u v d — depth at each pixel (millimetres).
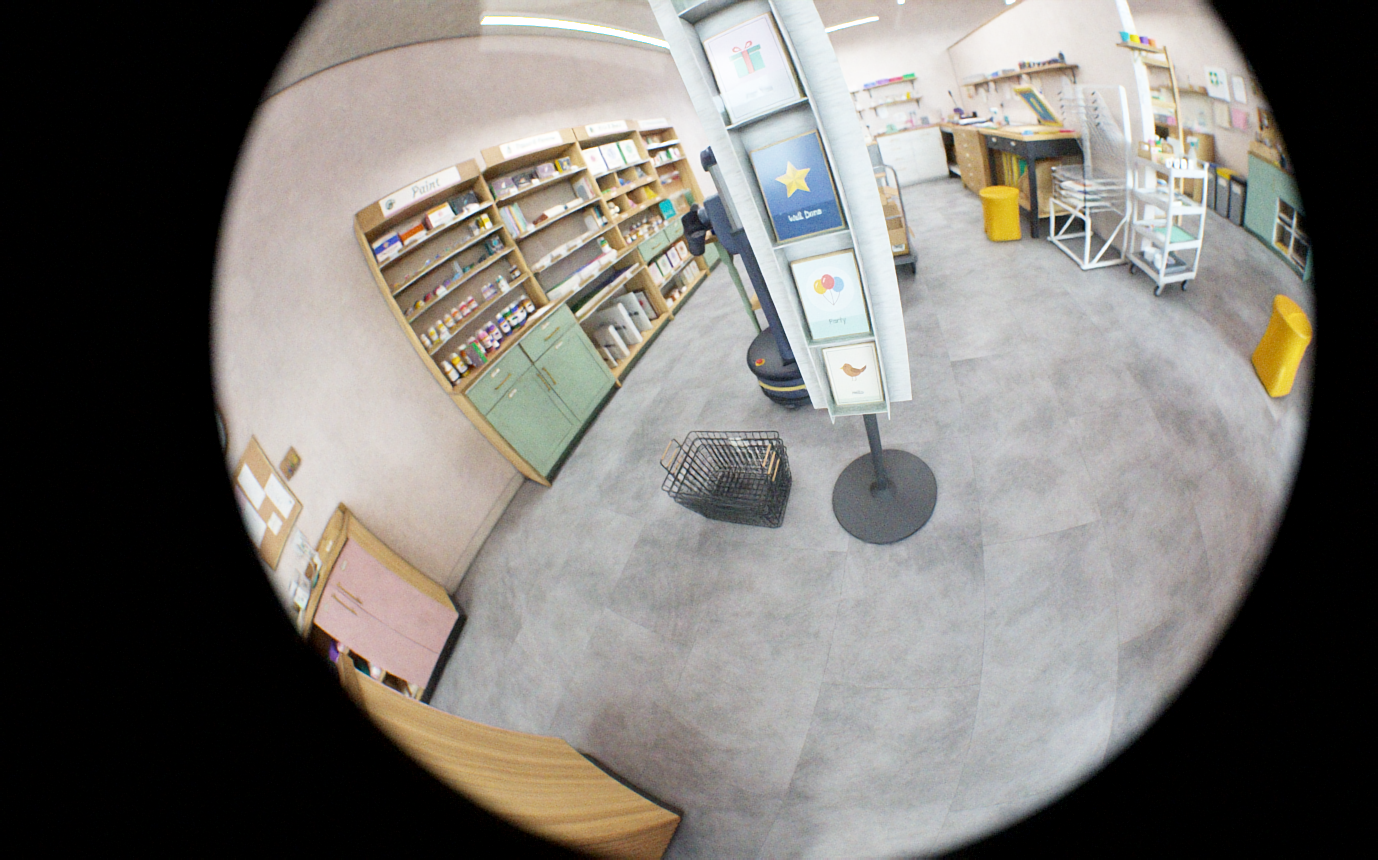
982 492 896
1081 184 1427
